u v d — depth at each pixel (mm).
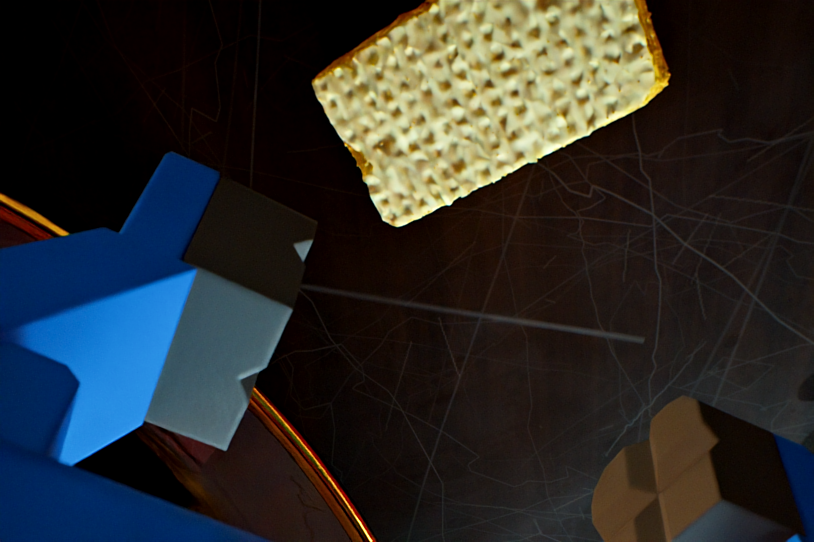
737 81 138
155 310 66
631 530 89
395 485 212
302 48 155
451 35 133
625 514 93
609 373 177
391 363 190
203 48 160
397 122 143
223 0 154
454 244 169
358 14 149
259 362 73
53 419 50
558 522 204
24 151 184
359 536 194
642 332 169
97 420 72
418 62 137
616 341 172
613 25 126
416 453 204
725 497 77
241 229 72
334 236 176
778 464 85
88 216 190
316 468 186
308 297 186
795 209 148
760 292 158
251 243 72
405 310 181
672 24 136
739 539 80
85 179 184
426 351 186
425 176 148
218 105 166
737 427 86
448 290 176
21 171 188
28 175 188
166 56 163
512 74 134
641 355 172
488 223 165
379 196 152
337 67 141
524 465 197
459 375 187
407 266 175
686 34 137
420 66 137
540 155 140
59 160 183
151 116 171
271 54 157
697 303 162
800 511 81
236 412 77
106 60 167
